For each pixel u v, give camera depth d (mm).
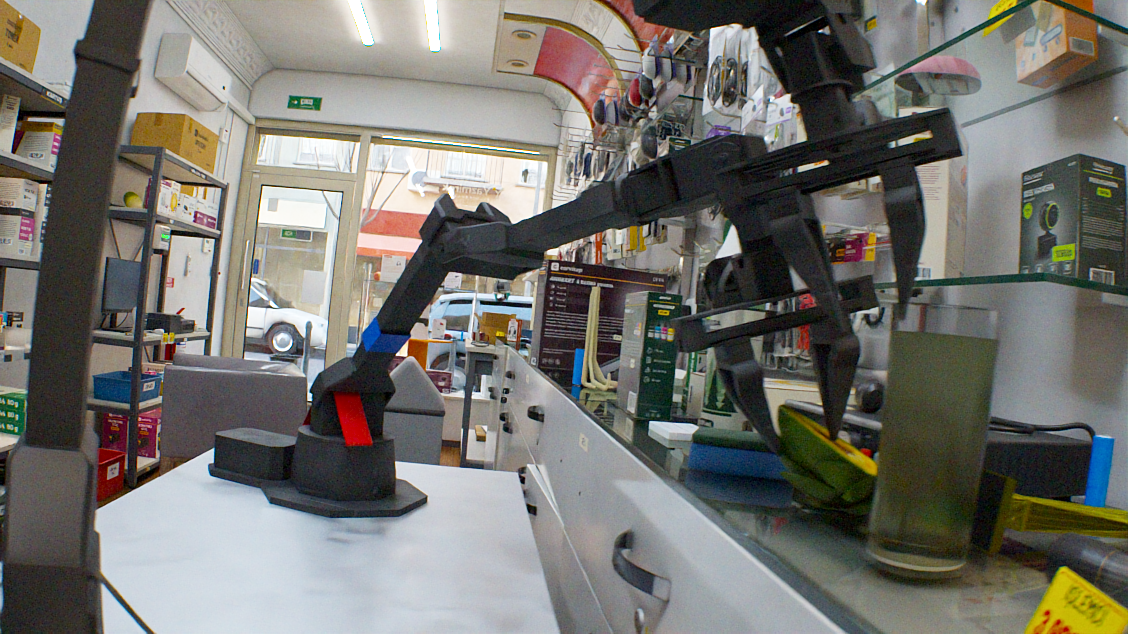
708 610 483
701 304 1439
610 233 2575
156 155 3427
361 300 5822
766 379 1080
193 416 3129
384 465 881
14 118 2186
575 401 1154
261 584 573
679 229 2250
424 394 3447
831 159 508
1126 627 200
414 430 3439
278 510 794
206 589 540
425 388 3448
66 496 202
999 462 549
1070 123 682
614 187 587
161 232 3676
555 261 1820
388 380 893
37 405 208
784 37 458
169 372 3082
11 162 2121
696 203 555
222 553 628
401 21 4795
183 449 3111
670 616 563
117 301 3611
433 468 1130
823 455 481
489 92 6202
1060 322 687
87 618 197
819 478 497
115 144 219
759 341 743
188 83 4223
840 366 504
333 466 841
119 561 556
